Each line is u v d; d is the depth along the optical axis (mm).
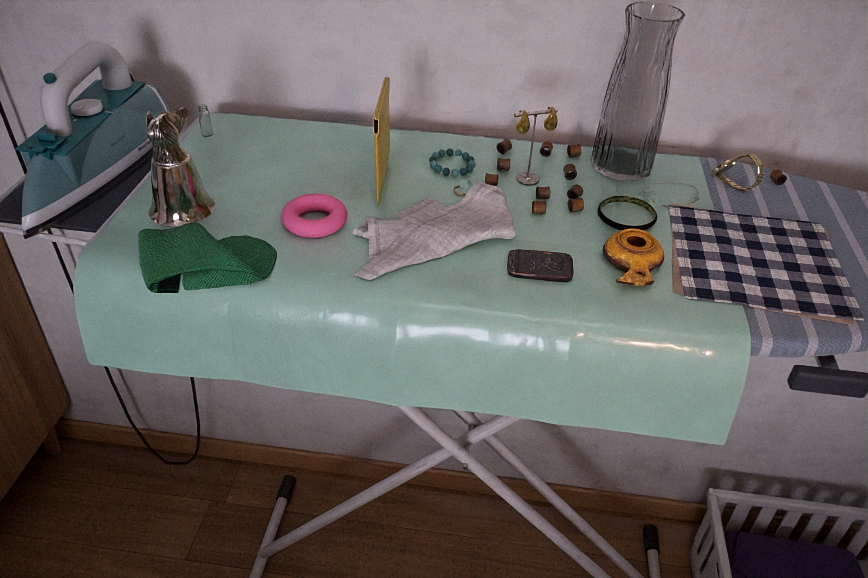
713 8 933
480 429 1131
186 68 1087
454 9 979
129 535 1504
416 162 967
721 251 823
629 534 1540
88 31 1072
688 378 727
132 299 774
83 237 1321
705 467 1471
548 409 767
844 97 980
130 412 1620
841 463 1410
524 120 868
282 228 838
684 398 738
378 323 750
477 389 769
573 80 1017
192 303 768
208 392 1541
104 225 836
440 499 1593
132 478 1612
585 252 820
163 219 835
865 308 760
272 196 890
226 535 1510
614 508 1573
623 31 966
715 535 1322
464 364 755
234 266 745
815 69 962
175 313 774
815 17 923
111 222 838
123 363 817
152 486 1597
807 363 1269
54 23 1072
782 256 823
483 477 1136
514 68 1018
